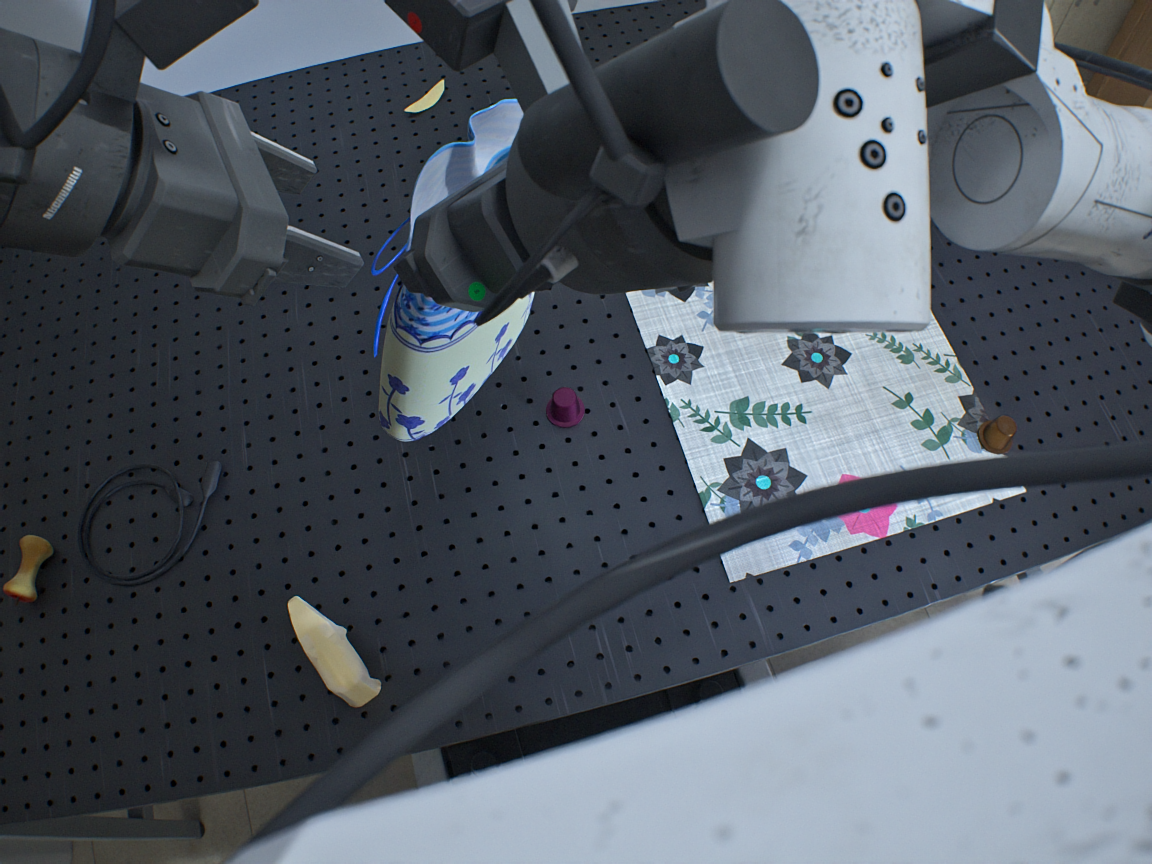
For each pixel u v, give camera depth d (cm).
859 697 7.2
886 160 19.6
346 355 77.9
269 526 69.6
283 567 67.8
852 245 19.7
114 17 23.3
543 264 28.8
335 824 7.1
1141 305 32.9
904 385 75.0
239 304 81.6
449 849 6.5
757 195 20.6
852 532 68.2
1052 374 75.5
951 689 6.9
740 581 66.6
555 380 76.1
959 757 6.0
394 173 89.4
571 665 64.8
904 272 20.1
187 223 31.9
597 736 116.1
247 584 67.1
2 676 62.8
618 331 78.5
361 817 7.1
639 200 19.5
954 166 26.7
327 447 73.2
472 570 67.5
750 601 65.8
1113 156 23.4
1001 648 7.2
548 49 28.1
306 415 74.8
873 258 19.7
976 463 13.6
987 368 75.9
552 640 14.0
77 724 61.0
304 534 69.2
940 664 7.3
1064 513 68.5
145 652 64.1
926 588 65.8
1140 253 26.8
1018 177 24.2
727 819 6.1
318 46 97.3
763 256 20.7
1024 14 21.1
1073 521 68.1
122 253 31.6
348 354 77.9
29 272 84.7
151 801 58.2
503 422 74.1
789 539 68.1
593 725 116.9
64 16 81.3
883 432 72.7
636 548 68.2
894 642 7.9
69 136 26.3
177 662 63.8
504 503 70.3
